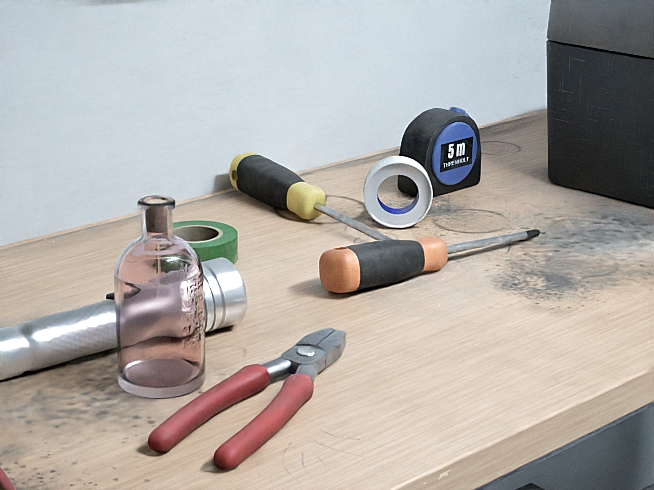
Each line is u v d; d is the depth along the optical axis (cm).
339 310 97.3
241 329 94.1
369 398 84.4
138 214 116.4
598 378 87.3
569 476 170.9
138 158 116.0
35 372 87.5
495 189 123.5
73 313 88.0
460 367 88.7
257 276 103.3
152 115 115.9
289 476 75.5
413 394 85.0
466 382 86.6
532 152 134.6
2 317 95.7
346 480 75.1
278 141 126.0
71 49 109.2
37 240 110.1
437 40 136.7
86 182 113.2
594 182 121.7
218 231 106.6
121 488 74.1
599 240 111.1
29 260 106.0
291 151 127.3
